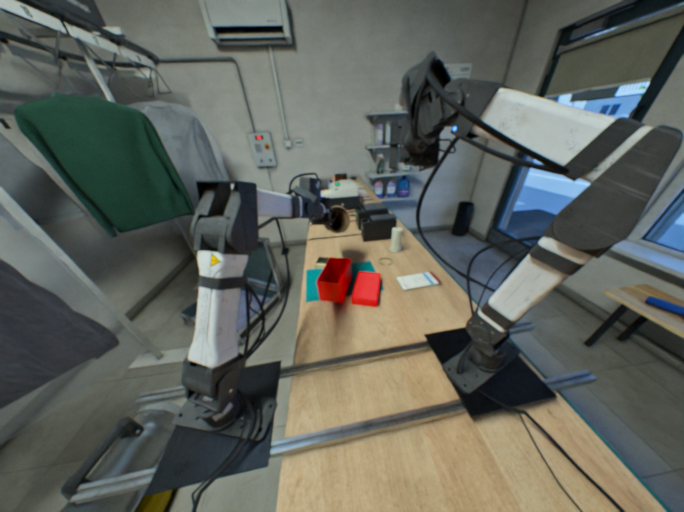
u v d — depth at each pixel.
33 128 0.923
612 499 0.310
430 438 0.387
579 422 0.396
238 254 0.352
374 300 0.667
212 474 0.329
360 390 0.464
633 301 1.250
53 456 1.104
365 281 0.752
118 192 1.169
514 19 2.051
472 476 0.342
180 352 1.605
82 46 1.263
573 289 1.867
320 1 1.824
